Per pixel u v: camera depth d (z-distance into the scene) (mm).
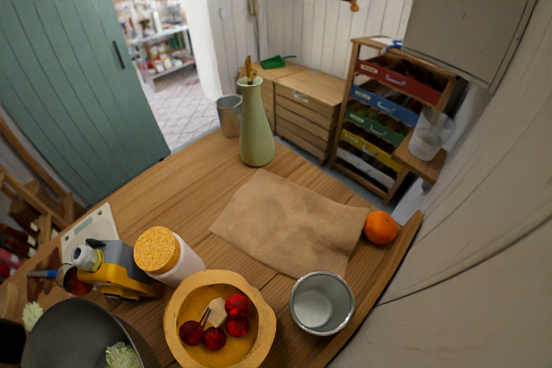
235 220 401
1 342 116
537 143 85
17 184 585
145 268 221
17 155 764
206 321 243
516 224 79
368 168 1377
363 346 171
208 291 284
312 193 446
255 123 426
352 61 1002
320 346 235
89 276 190
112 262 207
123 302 286
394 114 1012
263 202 431
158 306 291
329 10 1269
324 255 358
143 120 1432
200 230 395
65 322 183
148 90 2936
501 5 158
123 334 233
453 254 143
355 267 345
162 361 230
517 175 100
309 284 283
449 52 274
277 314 295
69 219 986
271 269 346
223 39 1573
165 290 311
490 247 94
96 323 219
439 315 101
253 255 358
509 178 110
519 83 149
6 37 402
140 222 401
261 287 325
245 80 392
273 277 339
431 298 128
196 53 2050
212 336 227
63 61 755
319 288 305
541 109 88
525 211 75
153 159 1696
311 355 231
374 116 1216
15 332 159
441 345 77
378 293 251
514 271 61
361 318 231
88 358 194
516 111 138
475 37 223
